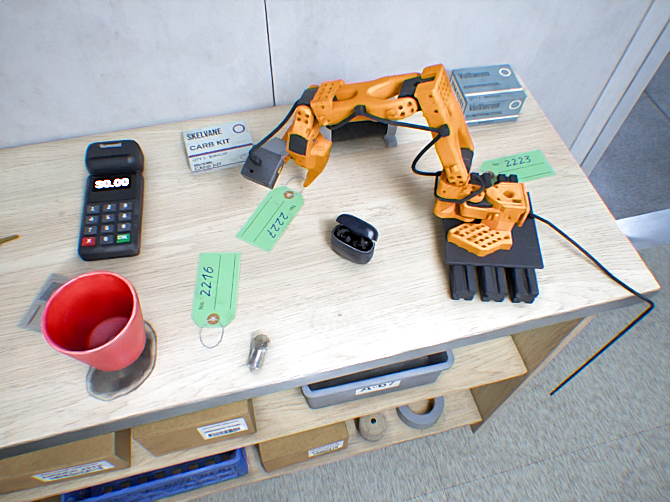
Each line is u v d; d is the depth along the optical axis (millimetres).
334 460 1388
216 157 837
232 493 1440
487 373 1123
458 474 1483
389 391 1083
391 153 888
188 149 845
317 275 755
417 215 819
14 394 651
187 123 913
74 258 759
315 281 750
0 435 624
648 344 1716
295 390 1091
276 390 697
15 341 688
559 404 1600
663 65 2500
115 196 783
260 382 668
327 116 642
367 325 715
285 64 878
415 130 919
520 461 1507
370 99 613
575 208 835
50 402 647
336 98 658
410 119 934
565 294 750
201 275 749
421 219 815
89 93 830
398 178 858
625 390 1629
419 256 778
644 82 1137
